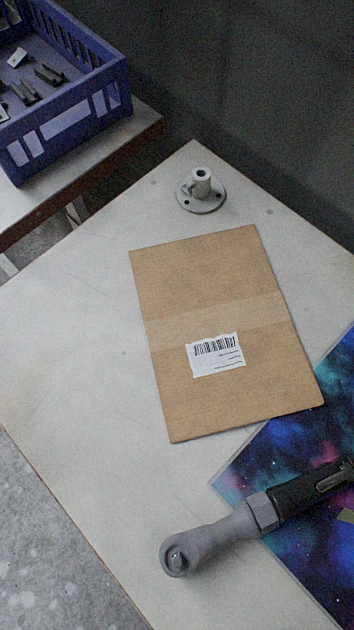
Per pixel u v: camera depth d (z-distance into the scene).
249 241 0.568
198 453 0.456
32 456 0.461
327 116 0.466
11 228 0.601
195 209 0.592
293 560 0.407
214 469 0.449
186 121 0.692
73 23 0.626
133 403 0.482
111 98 0.697
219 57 0.530
